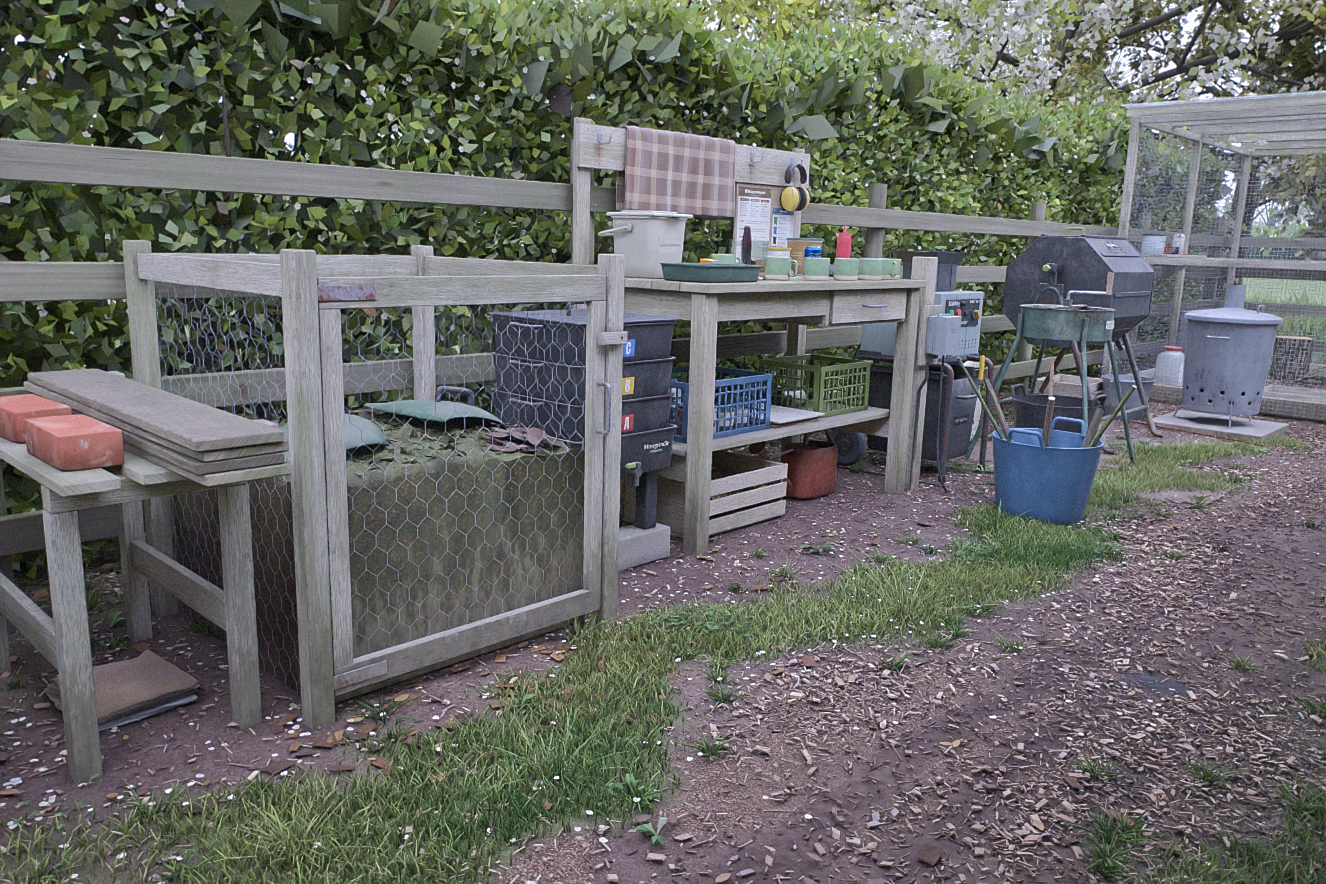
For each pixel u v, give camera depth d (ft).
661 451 9.938
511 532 7.863
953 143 19.293
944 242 20.350
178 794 5.748
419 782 5.955
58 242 9.189
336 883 5.064
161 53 8.798
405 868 5.117
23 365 8.383
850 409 13.110
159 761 6.182
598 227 13.328
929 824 5.768
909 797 6.040
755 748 6.512
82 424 6.028
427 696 7.153
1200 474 14.600
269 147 9.953
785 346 14.599
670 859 5.367
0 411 6.436
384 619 7.144
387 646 7.200
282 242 10.221
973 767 6.412
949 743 6.637
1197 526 12.290
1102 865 5.326
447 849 5.395
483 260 9.058
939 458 14.262
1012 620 8.968
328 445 6.388
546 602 8.013
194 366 10.276
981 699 7.328
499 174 12.635
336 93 11.446
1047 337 14.724
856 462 14.809
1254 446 16.944
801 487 12.818
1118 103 24.991
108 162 7.855
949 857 5.453
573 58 12.156
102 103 8.911
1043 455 11.783
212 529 7.834
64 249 8.621
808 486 12.837
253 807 5.734
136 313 7.929
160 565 7.386
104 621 8.329
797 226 14.054
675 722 6.887
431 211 11.593
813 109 15.826
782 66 15.157
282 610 7.123
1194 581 10.156
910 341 12.973
